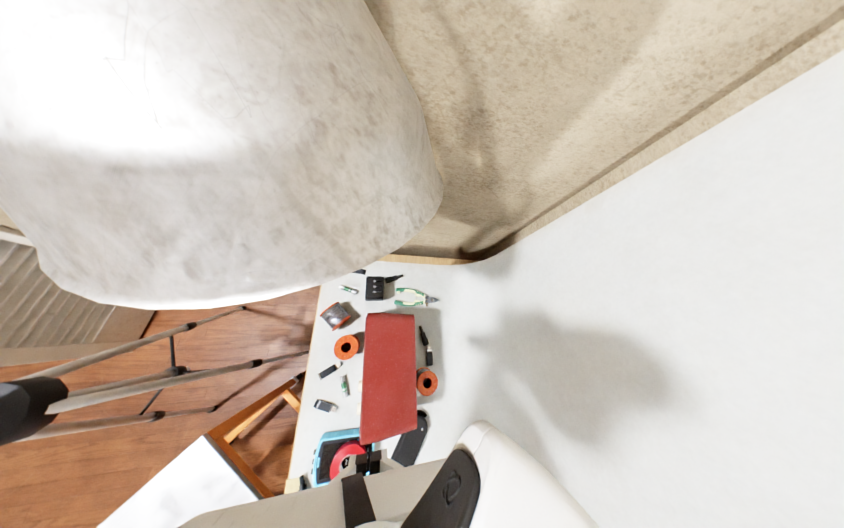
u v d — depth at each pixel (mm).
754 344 188
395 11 175
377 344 442
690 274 230
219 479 456
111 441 828
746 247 196
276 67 55
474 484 52
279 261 69
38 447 775
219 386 969
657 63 214
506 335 543
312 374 514
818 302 162
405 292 650
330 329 558
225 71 50
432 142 301
